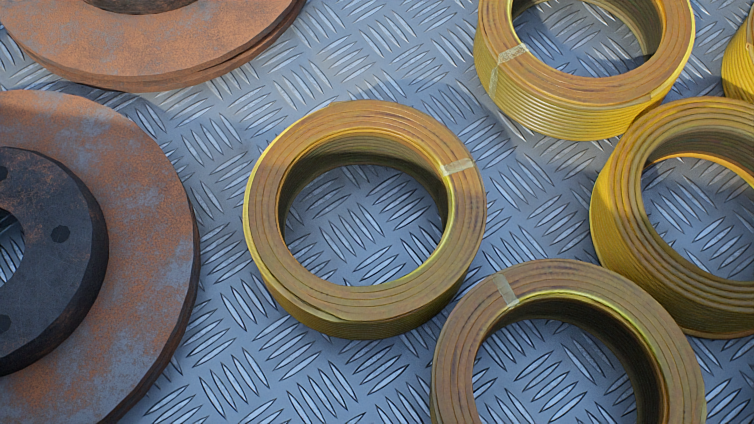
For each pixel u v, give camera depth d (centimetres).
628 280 47.6
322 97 59.7
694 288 47.4
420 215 55.5
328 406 49.8
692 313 48.8
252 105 59.4
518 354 51.3
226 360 51.1
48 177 51.6
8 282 48.5
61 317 47.8
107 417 47.6
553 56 61.3
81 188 51.5
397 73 60.6
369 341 51.6
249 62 61.0
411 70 60.7
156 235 52.3
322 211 55.6
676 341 46.0
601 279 47.6
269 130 58.4
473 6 63.3
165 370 50.8
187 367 50.9
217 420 49.5
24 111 56.3
